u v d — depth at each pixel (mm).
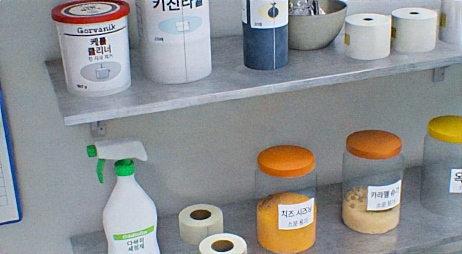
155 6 1105
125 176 1204
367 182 1591
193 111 1420
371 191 1355
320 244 1373
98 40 1076
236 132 1469
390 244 1365
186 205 1494
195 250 1369
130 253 1250
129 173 1205
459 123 1432
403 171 1632
